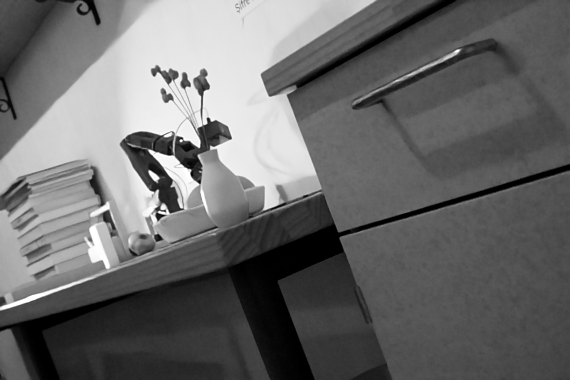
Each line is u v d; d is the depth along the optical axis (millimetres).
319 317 1832
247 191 1343
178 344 2454
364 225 954
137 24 2119
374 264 914
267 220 979
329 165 931
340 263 1718
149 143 1836
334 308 1778
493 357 807
